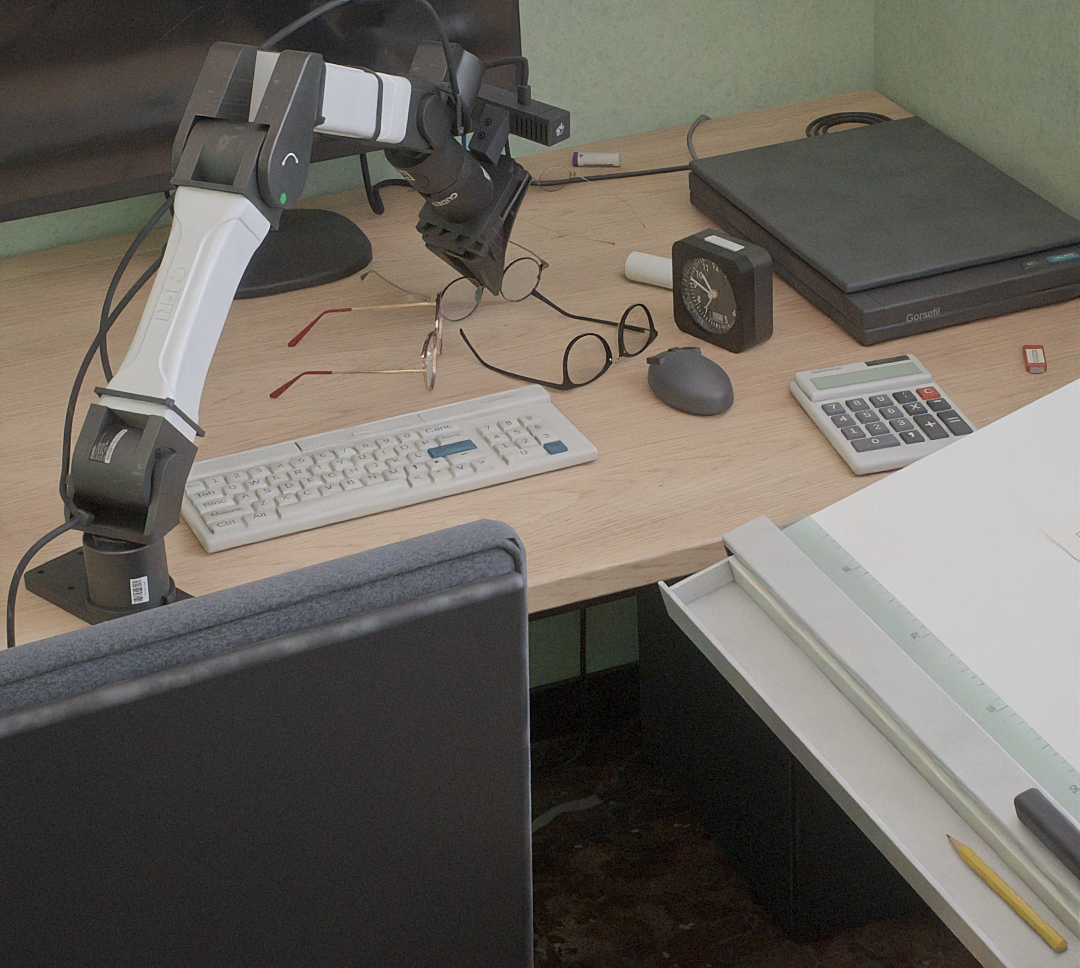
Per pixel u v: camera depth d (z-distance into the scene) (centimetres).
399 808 185.7
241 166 226.4
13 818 172.5
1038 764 179.7
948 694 187.8
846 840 301.8
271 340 269.9
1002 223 272.4
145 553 221.8
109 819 175.8
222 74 230.6
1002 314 266.6
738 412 251.7
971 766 179.7
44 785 172.4
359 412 255.6
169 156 275.4
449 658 181.6
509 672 184.3
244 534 234.3
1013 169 298.8
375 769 183.2
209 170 228.4
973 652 190.5
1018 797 173.3
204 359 225.9
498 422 248.5
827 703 193.6
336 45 277.0
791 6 316.7
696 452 245.5
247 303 277.7
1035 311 266.8
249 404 258.2
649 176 300.8
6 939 176.7
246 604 176.6
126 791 175.3
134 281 283.8
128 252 247.3
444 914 191.9
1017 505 202.2
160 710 173.5
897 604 197.1
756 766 305.6
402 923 190.6
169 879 180.1
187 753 176.0
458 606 179.9
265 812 180.9
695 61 315.1
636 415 252.3
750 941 307.7
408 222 293.3
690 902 314.3
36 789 172.2
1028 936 170.5
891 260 266.2
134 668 174.3
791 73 320.2
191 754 176.1
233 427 254.3
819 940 307.2
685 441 247.4
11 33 264.7
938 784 182.4
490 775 187.8
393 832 186.5
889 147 290.8
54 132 270.1
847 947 305.9
